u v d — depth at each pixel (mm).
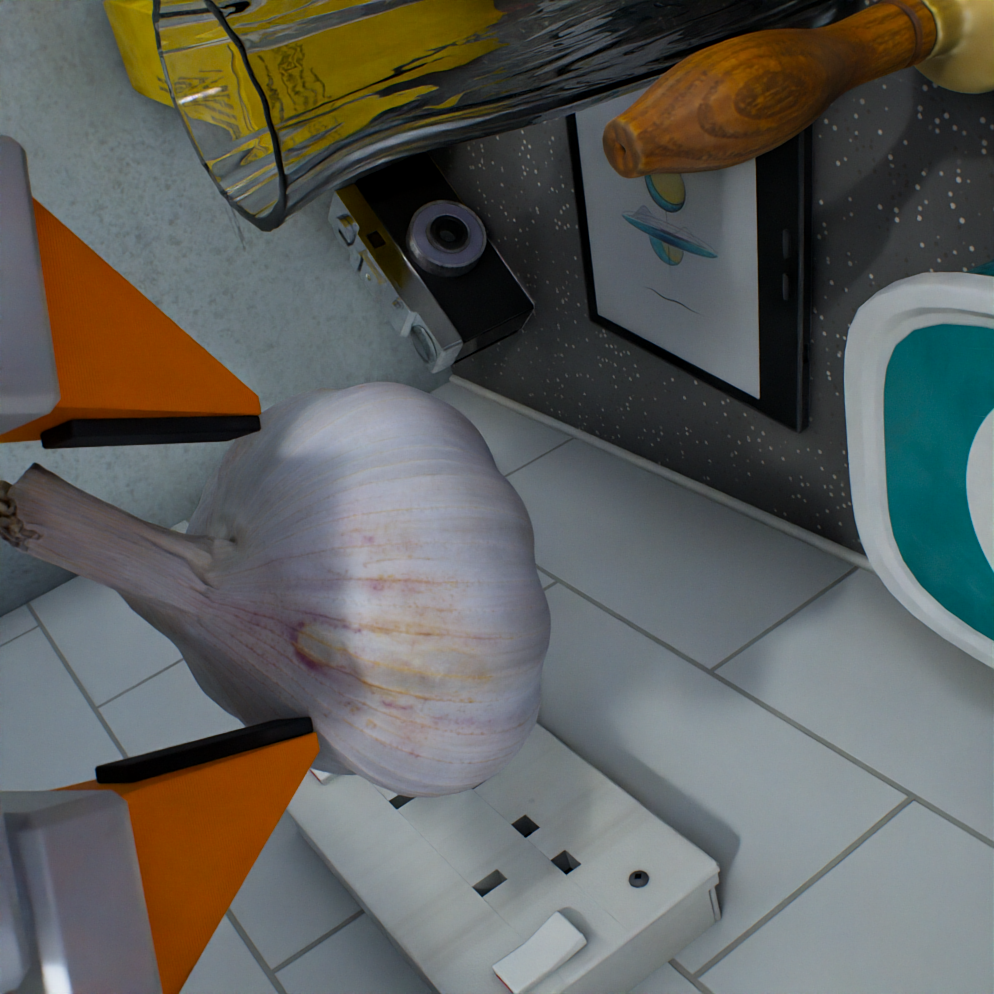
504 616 145
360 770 149
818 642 472
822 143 412
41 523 136
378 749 144
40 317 118
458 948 357
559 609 532
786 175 426
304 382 708
